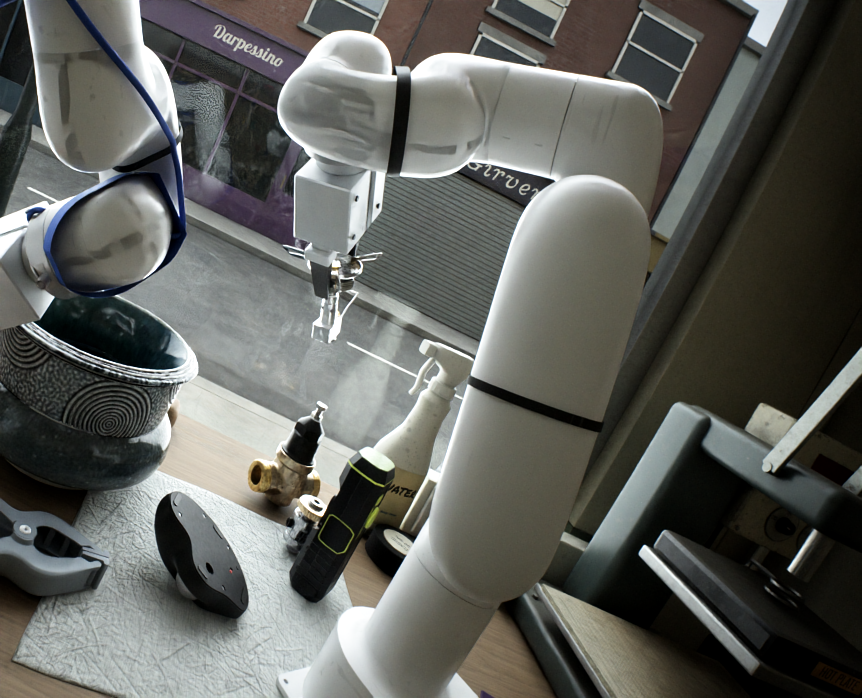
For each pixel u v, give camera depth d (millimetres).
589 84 432
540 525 349
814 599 824
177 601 576
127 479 634
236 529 736
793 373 904
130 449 634
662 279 946
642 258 338
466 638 460
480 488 363
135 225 449
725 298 893
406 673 470
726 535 958
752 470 668
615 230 337
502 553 357
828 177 849
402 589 487
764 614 555
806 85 845
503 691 658
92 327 785
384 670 479
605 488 960
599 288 337
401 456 843
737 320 898
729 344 905
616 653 686
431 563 470
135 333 783
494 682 668
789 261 875
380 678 477
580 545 924
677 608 913
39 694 423
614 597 804
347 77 479
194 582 552
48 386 597
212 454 889
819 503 576
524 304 358
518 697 659
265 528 766
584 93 428
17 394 613
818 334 890
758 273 883
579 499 989
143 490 725
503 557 357
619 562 798
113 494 690
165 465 802
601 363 338
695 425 765
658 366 938
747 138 883
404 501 861
